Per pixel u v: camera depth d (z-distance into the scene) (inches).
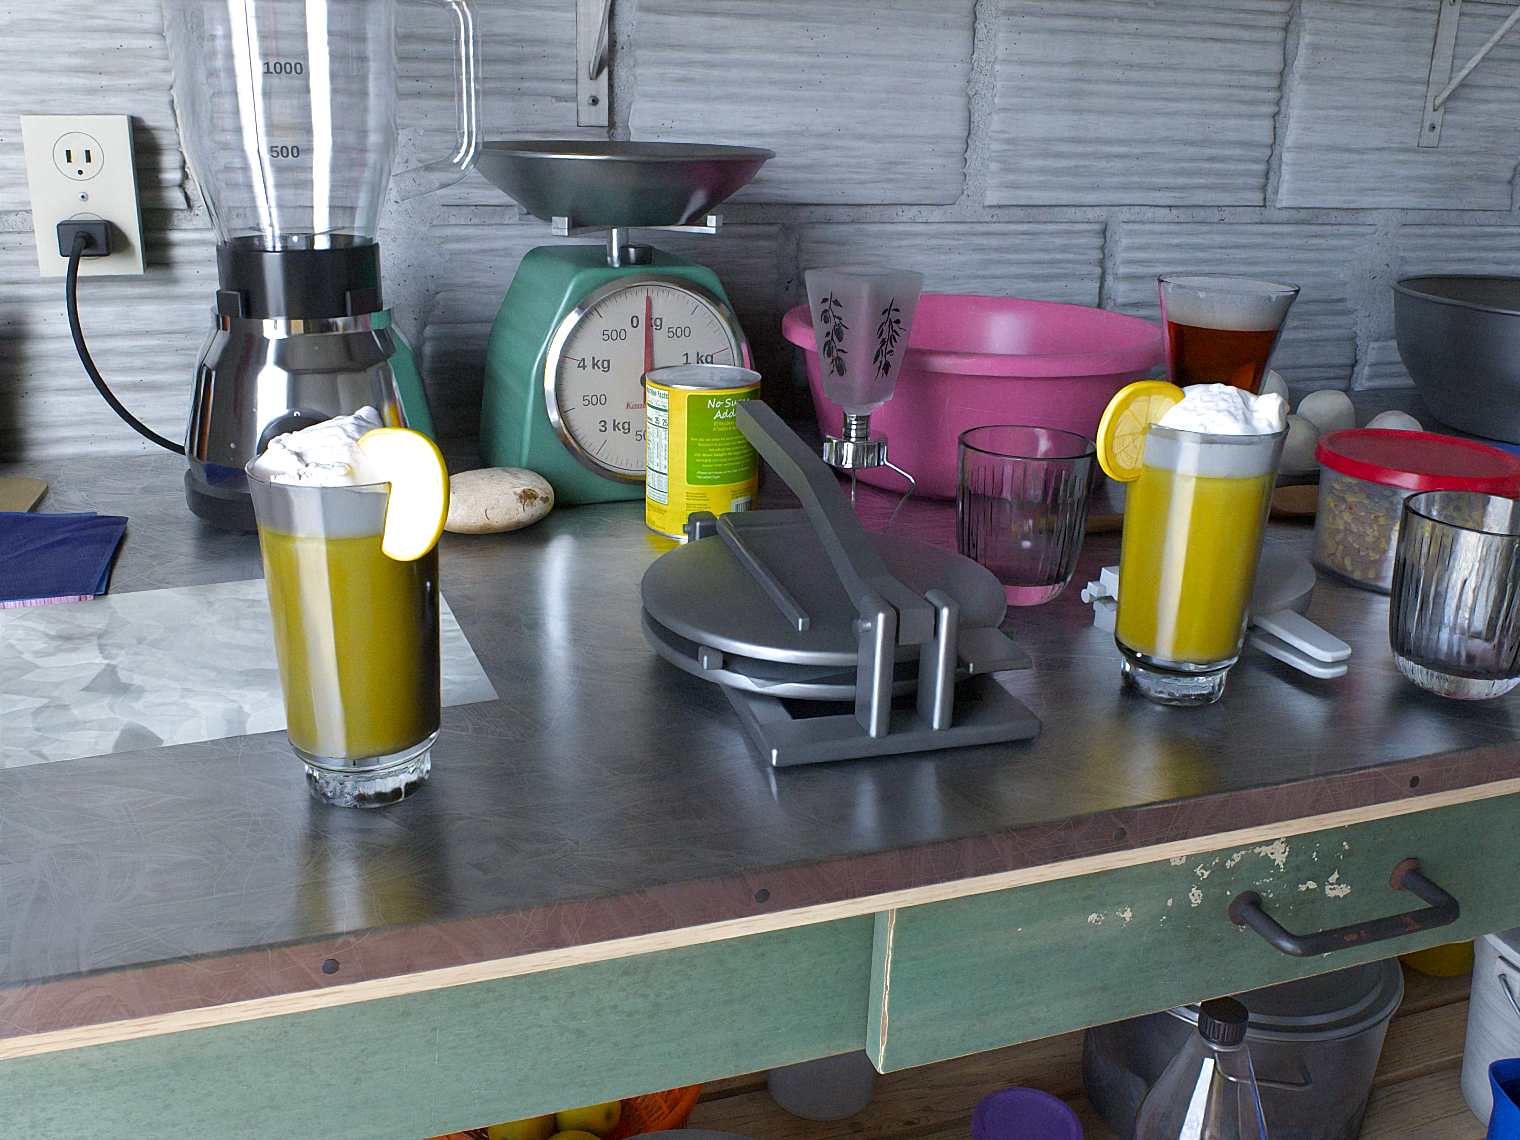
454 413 44.27
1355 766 23.89
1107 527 36.23
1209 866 24.98
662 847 20.81
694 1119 47.99
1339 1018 43.32
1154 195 50.01
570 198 34.84
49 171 37.08
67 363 40.00
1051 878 22.31
